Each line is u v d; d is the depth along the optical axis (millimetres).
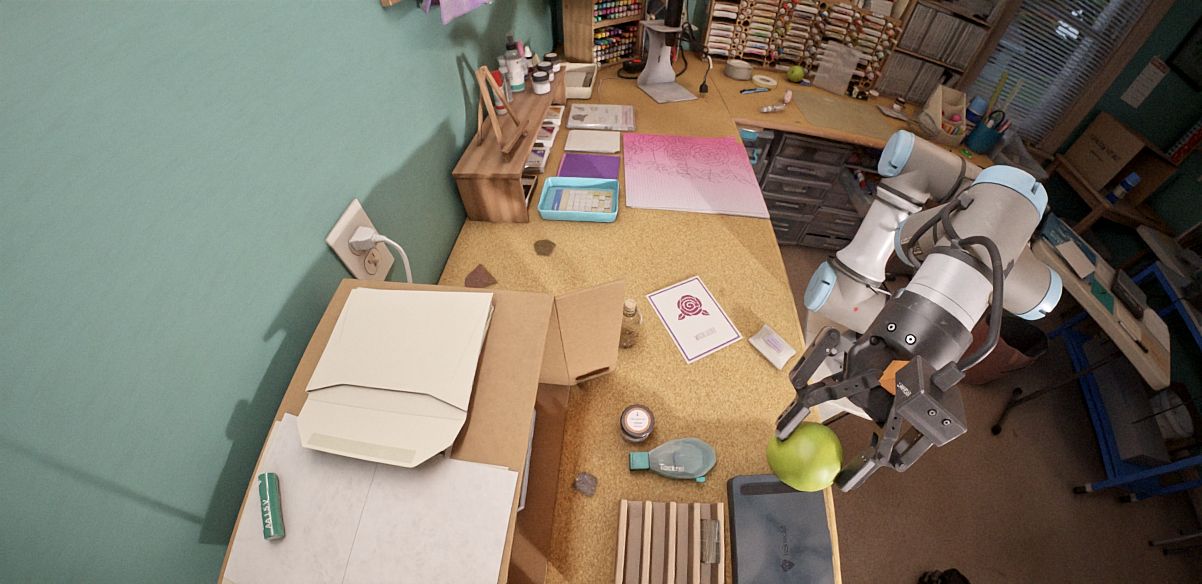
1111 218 1042
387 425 228
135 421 143
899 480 1039
